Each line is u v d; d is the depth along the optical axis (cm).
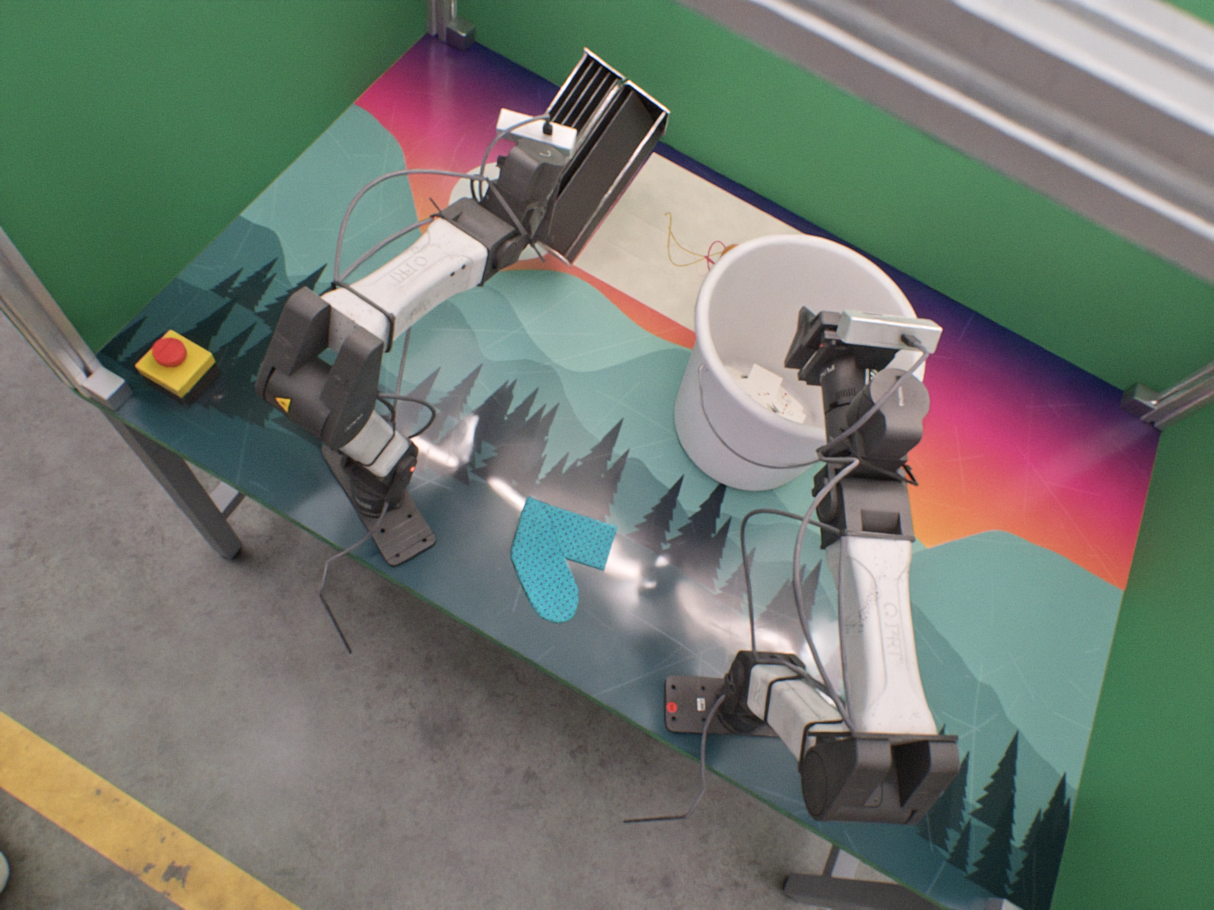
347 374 74.2
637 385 129.2
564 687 184.7
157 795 163.2
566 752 179.2
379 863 164.8
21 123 87.5
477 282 89.1
